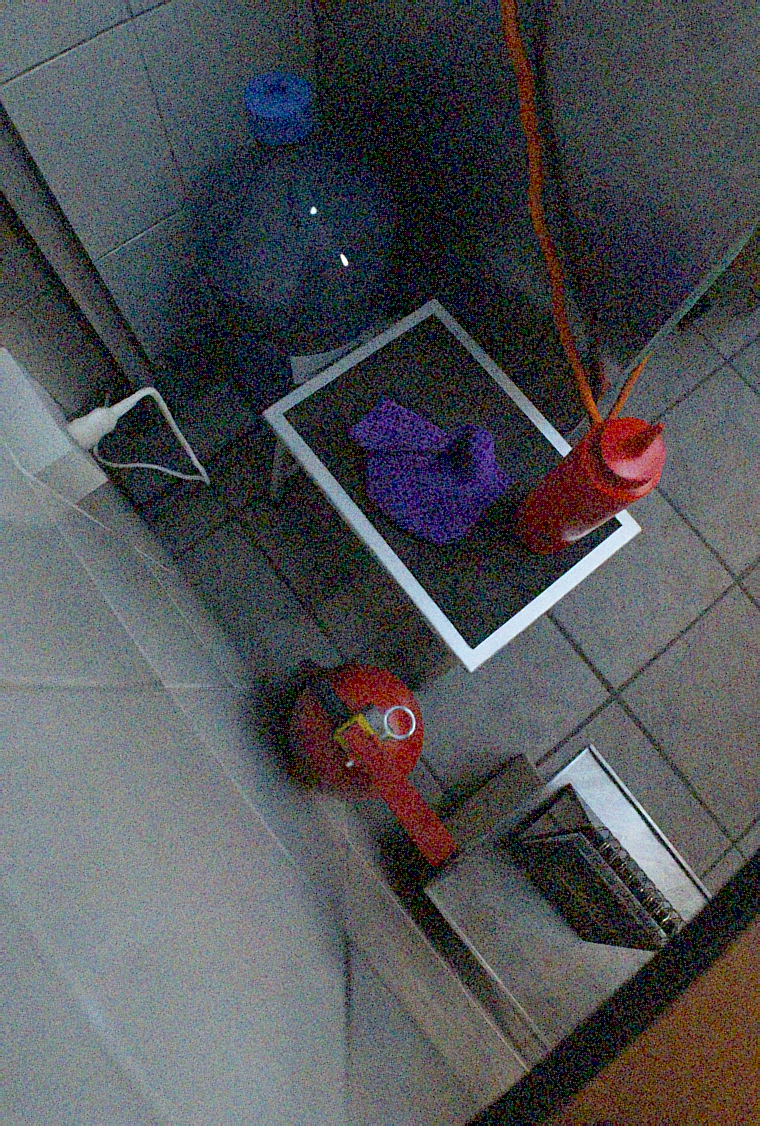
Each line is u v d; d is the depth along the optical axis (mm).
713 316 1058
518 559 660
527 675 903
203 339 1009
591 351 641
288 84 529
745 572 952
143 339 934
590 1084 217
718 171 397
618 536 674
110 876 175
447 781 864
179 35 567
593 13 389
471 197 637
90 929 149
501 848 622
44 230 520
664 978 235
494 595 650
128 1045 130
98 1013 129
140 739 280
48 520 395
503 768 871
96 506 608
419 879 833
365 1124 199
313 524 942
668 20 352
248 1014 188
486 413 697
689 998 224
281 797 468
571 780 640
